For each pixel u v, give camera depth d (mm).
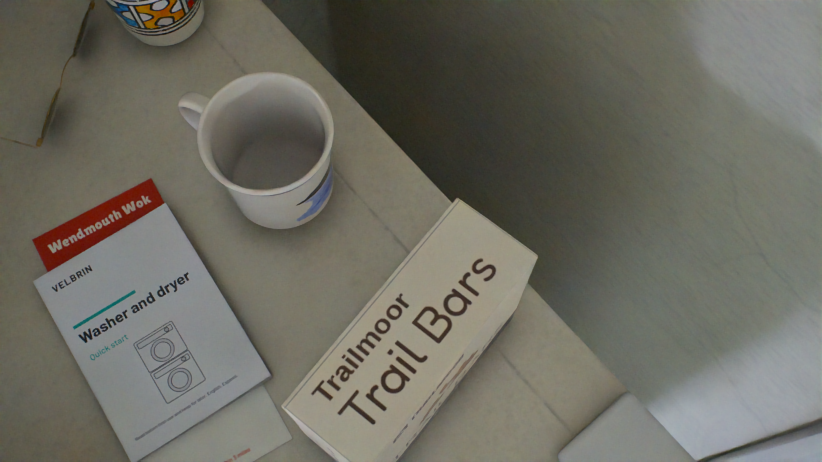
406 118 1369
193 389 604
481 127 1149
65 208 651
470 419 602
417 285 491
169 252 634
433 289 490
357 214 649
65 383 611
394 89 1325
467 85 1096
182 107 606
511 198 1231
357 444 464
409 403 471
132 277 629
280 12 1271
